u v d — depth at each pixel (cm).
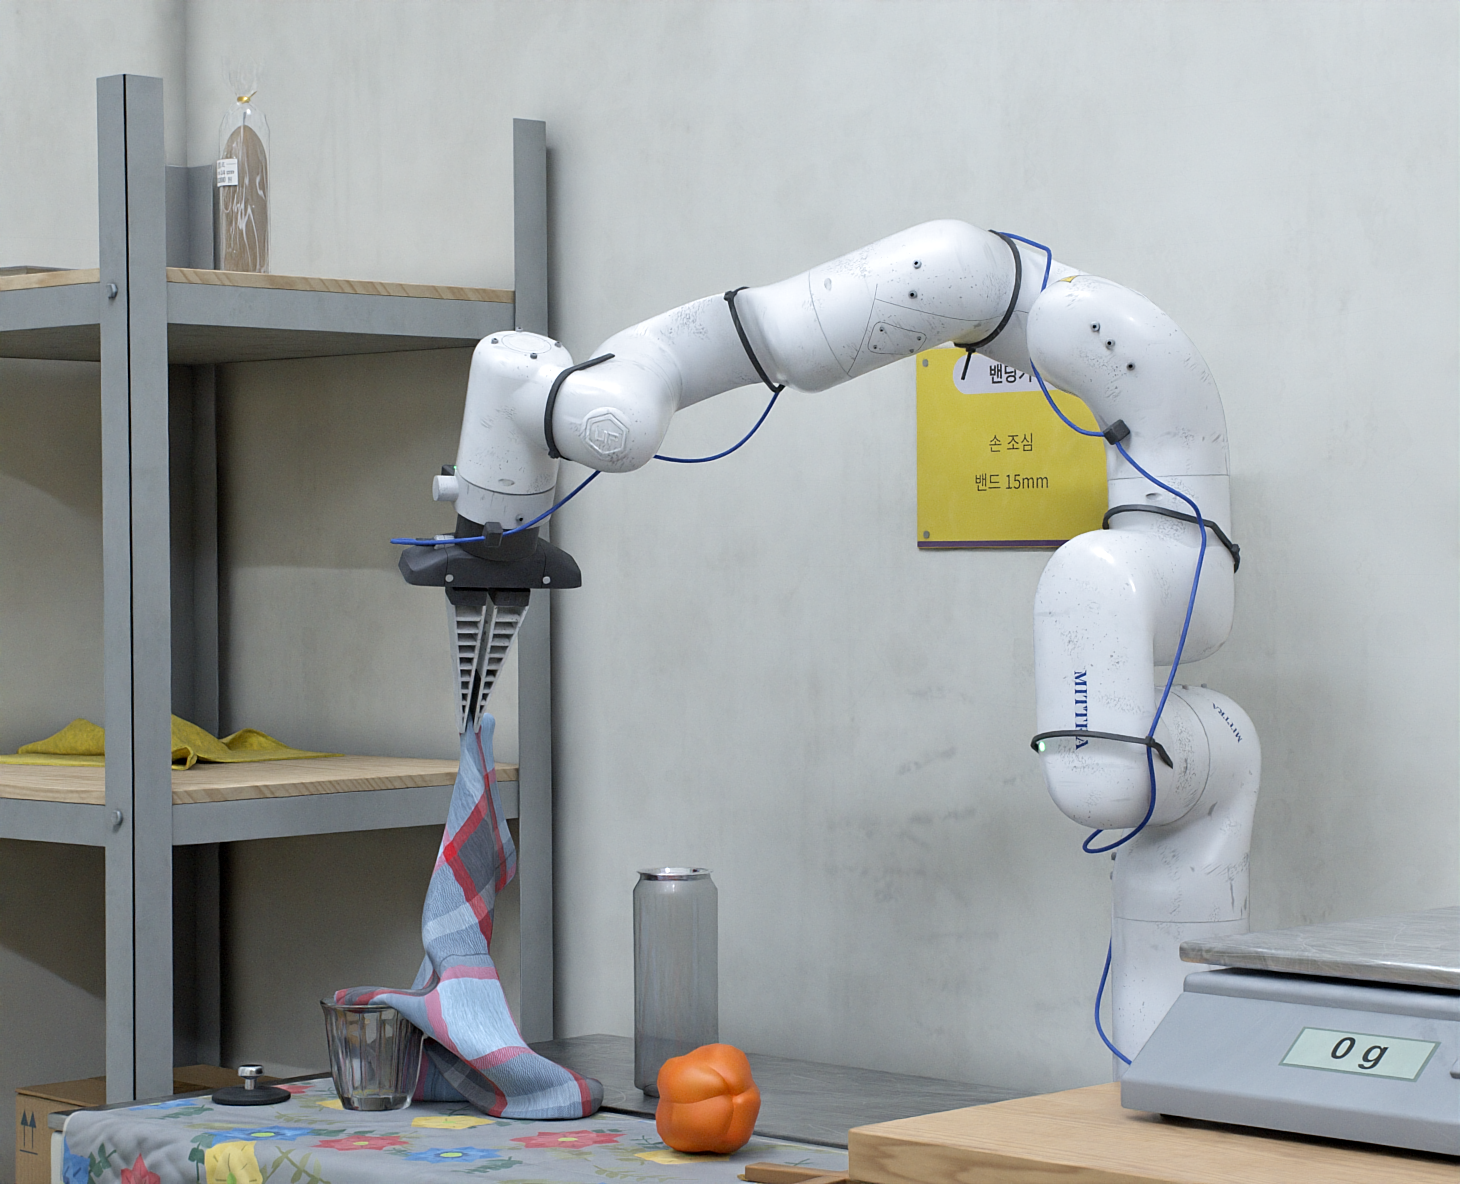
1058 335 244.2
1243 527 264.9
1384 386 256.1
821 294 252.0
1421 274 253.9
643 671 310.5
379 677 335.8
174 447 350.4
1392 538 255.8
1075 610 239.4
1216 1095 189.2
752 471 300.7
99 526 348.1
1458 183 251.7
